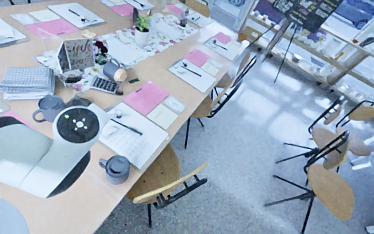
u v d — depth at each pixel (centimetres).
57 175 30.6
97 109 47.4
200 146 184.0
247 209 157.0
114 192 65.1
